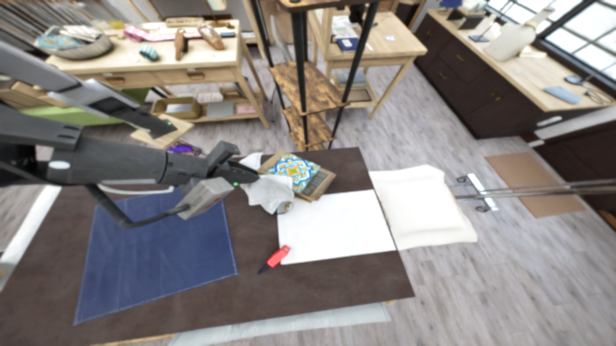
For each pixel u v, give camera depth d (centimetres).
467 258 101.9
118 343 27.7
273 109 149.7
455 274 97.8
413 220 48.4
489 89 126.0
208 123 152.5
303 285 28.5
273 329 27.0
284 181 27.1
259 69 193.1
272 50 213.0
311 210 34.7
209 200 13.7
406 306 90.5
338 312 28.9
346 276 29.2
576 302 92.1
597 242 107.0
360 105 133.1
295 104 64.3
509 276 97.6
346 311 29.0
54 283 28.3
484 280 96.5
